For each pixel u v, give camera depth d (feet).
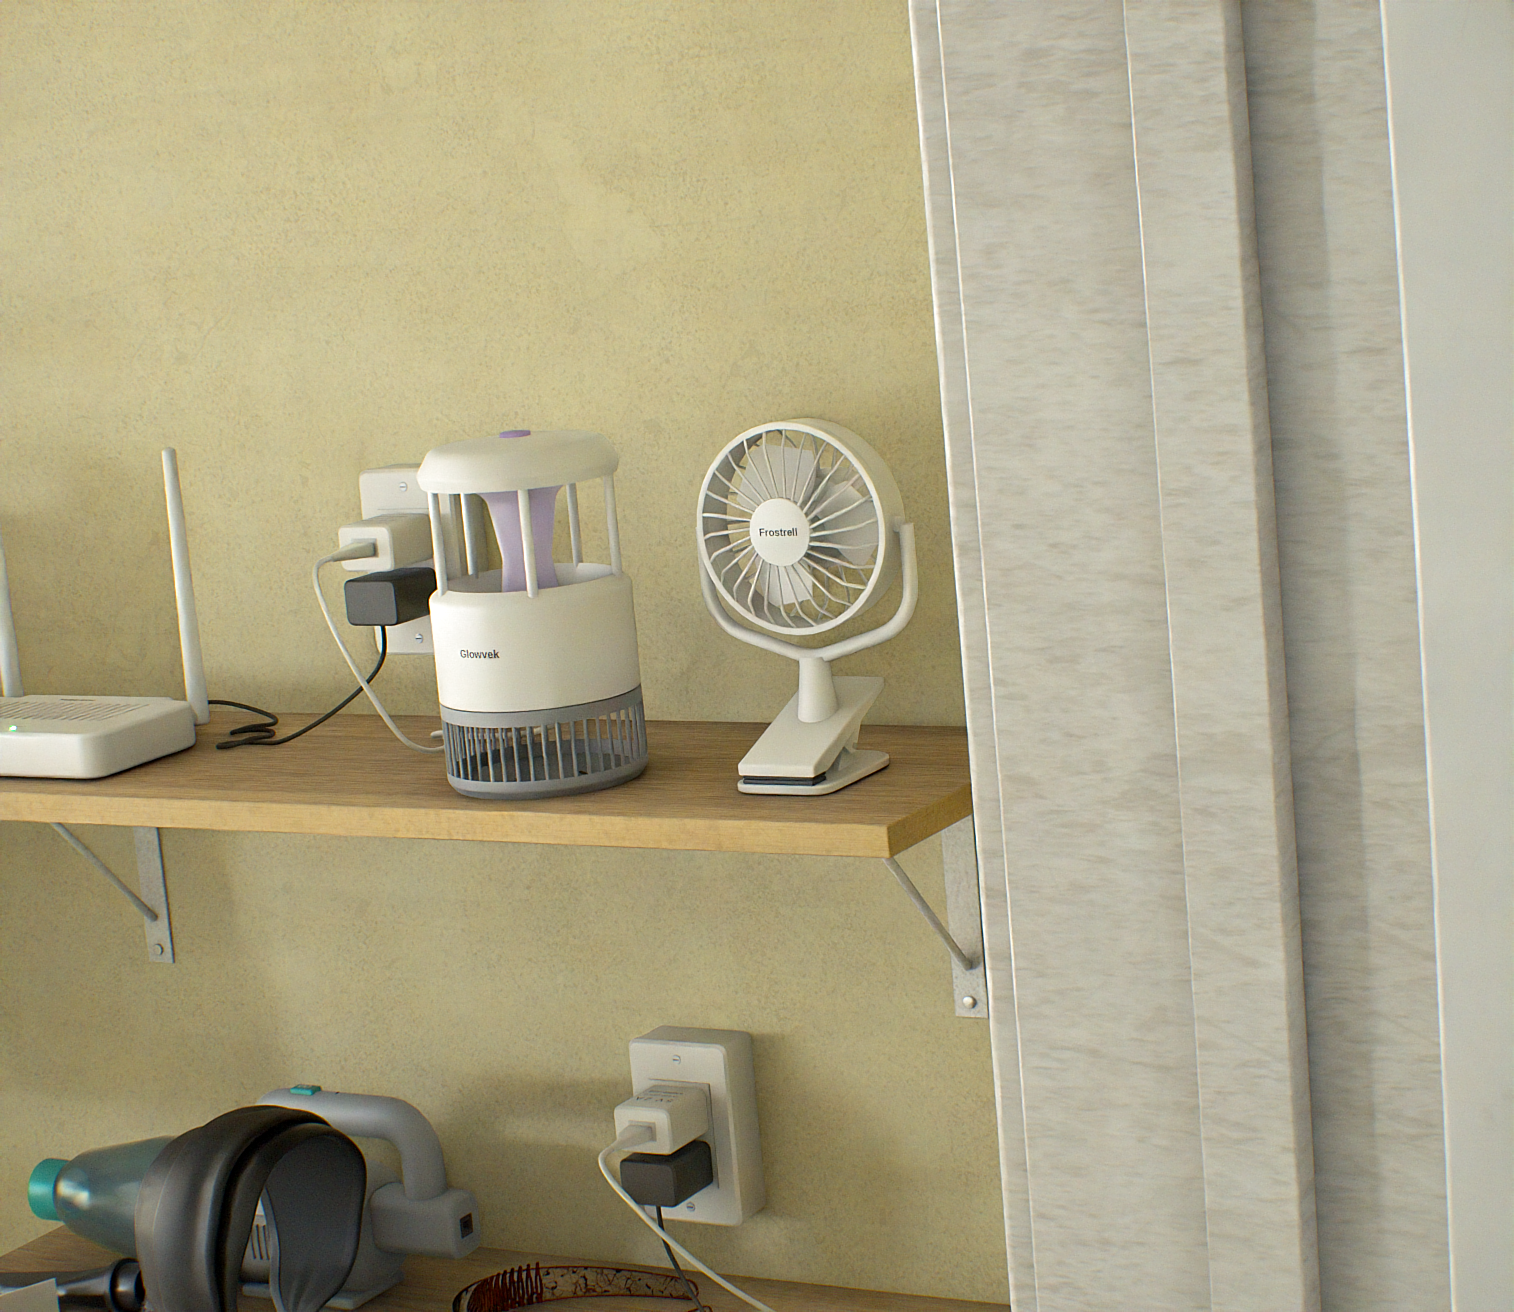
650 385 6.857
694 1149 6.952
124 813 6.704
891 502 6.150
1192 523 2.648
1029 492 2.754
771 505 6.172
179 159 7.318
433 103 6.977
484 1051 7.379
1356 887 2.682
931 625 6.654
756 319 6.711
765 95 6.606
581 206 6.854
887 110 6.486
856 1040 6.918
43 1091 8.039
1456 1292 2.548
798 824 5.961
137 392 7.495
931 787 6.141
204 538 7.481
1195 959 2.719
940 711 6.681
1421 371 2.426
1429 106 2.385
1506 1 2.343
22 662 7.809
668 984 7.114
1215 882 2.697
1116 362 2.696
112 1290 7.171
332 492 7.289
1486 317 2.394
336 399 7.237
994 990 2.888
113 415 7.540
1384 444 2.601
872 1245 6.995
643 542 6.936
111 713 7.079
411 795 6.473
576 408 6.952
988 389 2.754
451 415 7.103
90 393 7.560
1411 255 2.412
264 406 7.333
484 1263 7.374
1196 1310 2.823
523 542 6.264
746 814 6.058
